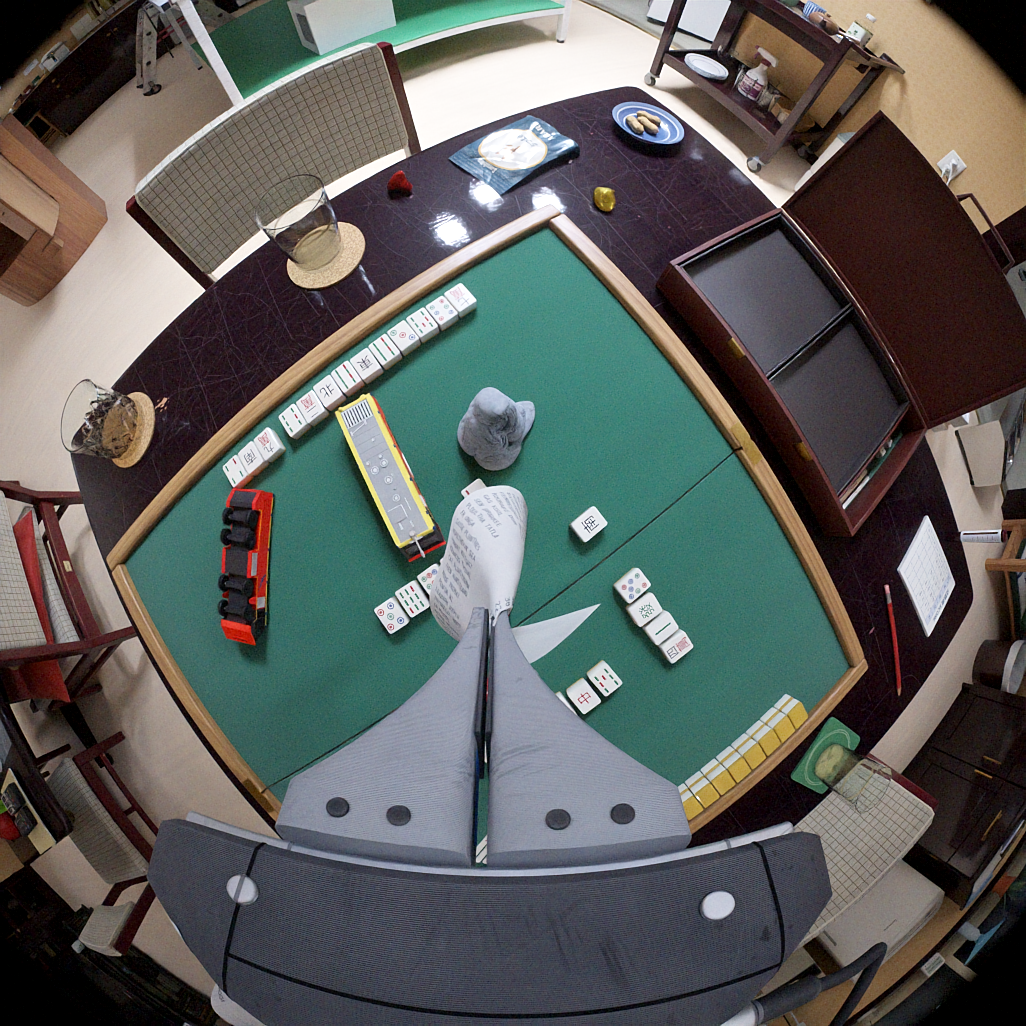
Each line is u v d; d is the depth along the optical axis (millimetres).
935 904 377
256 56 813
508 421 356
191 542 384
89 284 986
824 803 532
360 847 62
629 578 379
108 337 980
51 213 619
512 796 71
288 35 821
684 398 404
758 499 402
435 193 420
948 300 269
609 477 398
